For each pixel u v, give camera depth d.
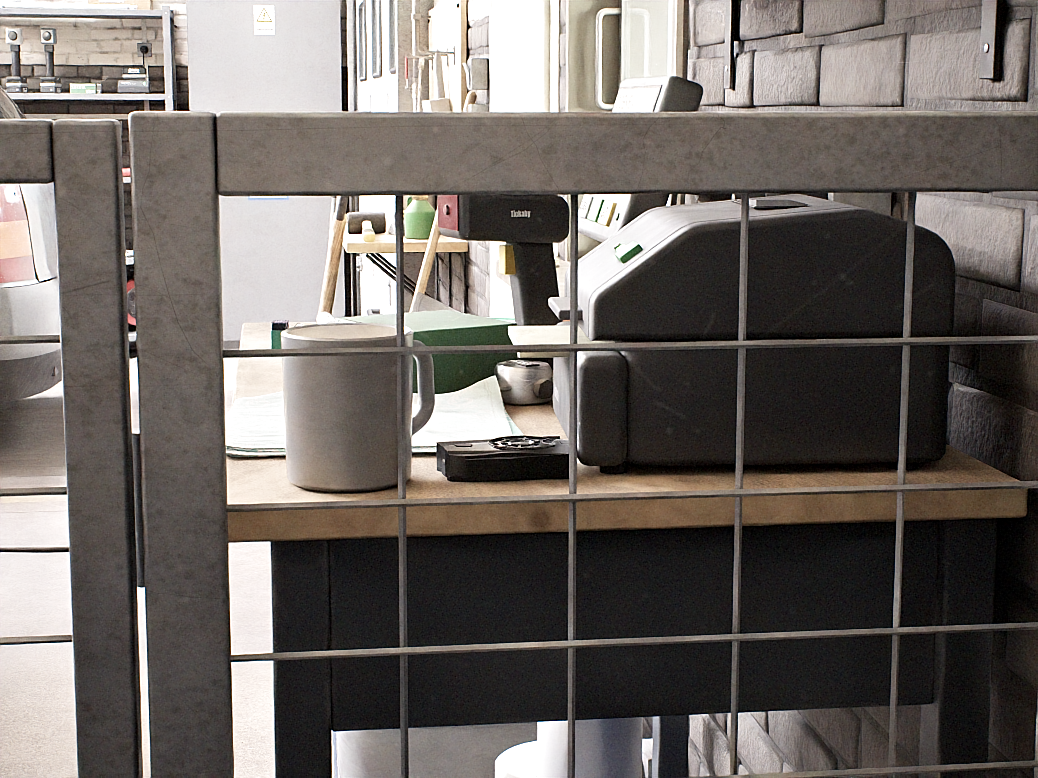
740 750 1.864
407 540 1.085
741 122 0.869
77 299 0.844
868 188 0.884
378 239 4.422
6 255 5.936
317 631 1.076
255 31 8.693
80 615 0.869
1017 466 1.151
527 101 3.856
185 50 8.968
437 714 1.105
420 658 1.098
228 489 1.085
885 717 1.412
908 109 1.339
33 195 6.147
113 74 8.938
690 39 2.031
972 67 1.209
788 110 1.654
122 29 8.911
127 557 0.868
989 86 1.181
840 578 1.128
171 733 0.878
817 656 1.134
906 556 1.132
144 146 0.831
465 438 1.223
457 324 1.451
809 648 1.133
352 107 8.440
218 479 0.861
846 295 1.111
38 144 0.830
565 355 1.142
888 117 0.879
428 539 1.086
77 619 0.869
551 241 1.550
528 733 2.163
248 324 1.898
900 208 1.360
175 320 0.846
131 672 0.877
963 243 1.232
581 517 1.067
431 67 5.023
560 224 1.546
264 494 1.071
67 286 0.843
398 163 0.849
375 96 7.031
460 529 1.057
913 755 1.352
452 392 1.387
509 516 1.060
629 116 0.861
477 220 1.517
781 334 1.113
